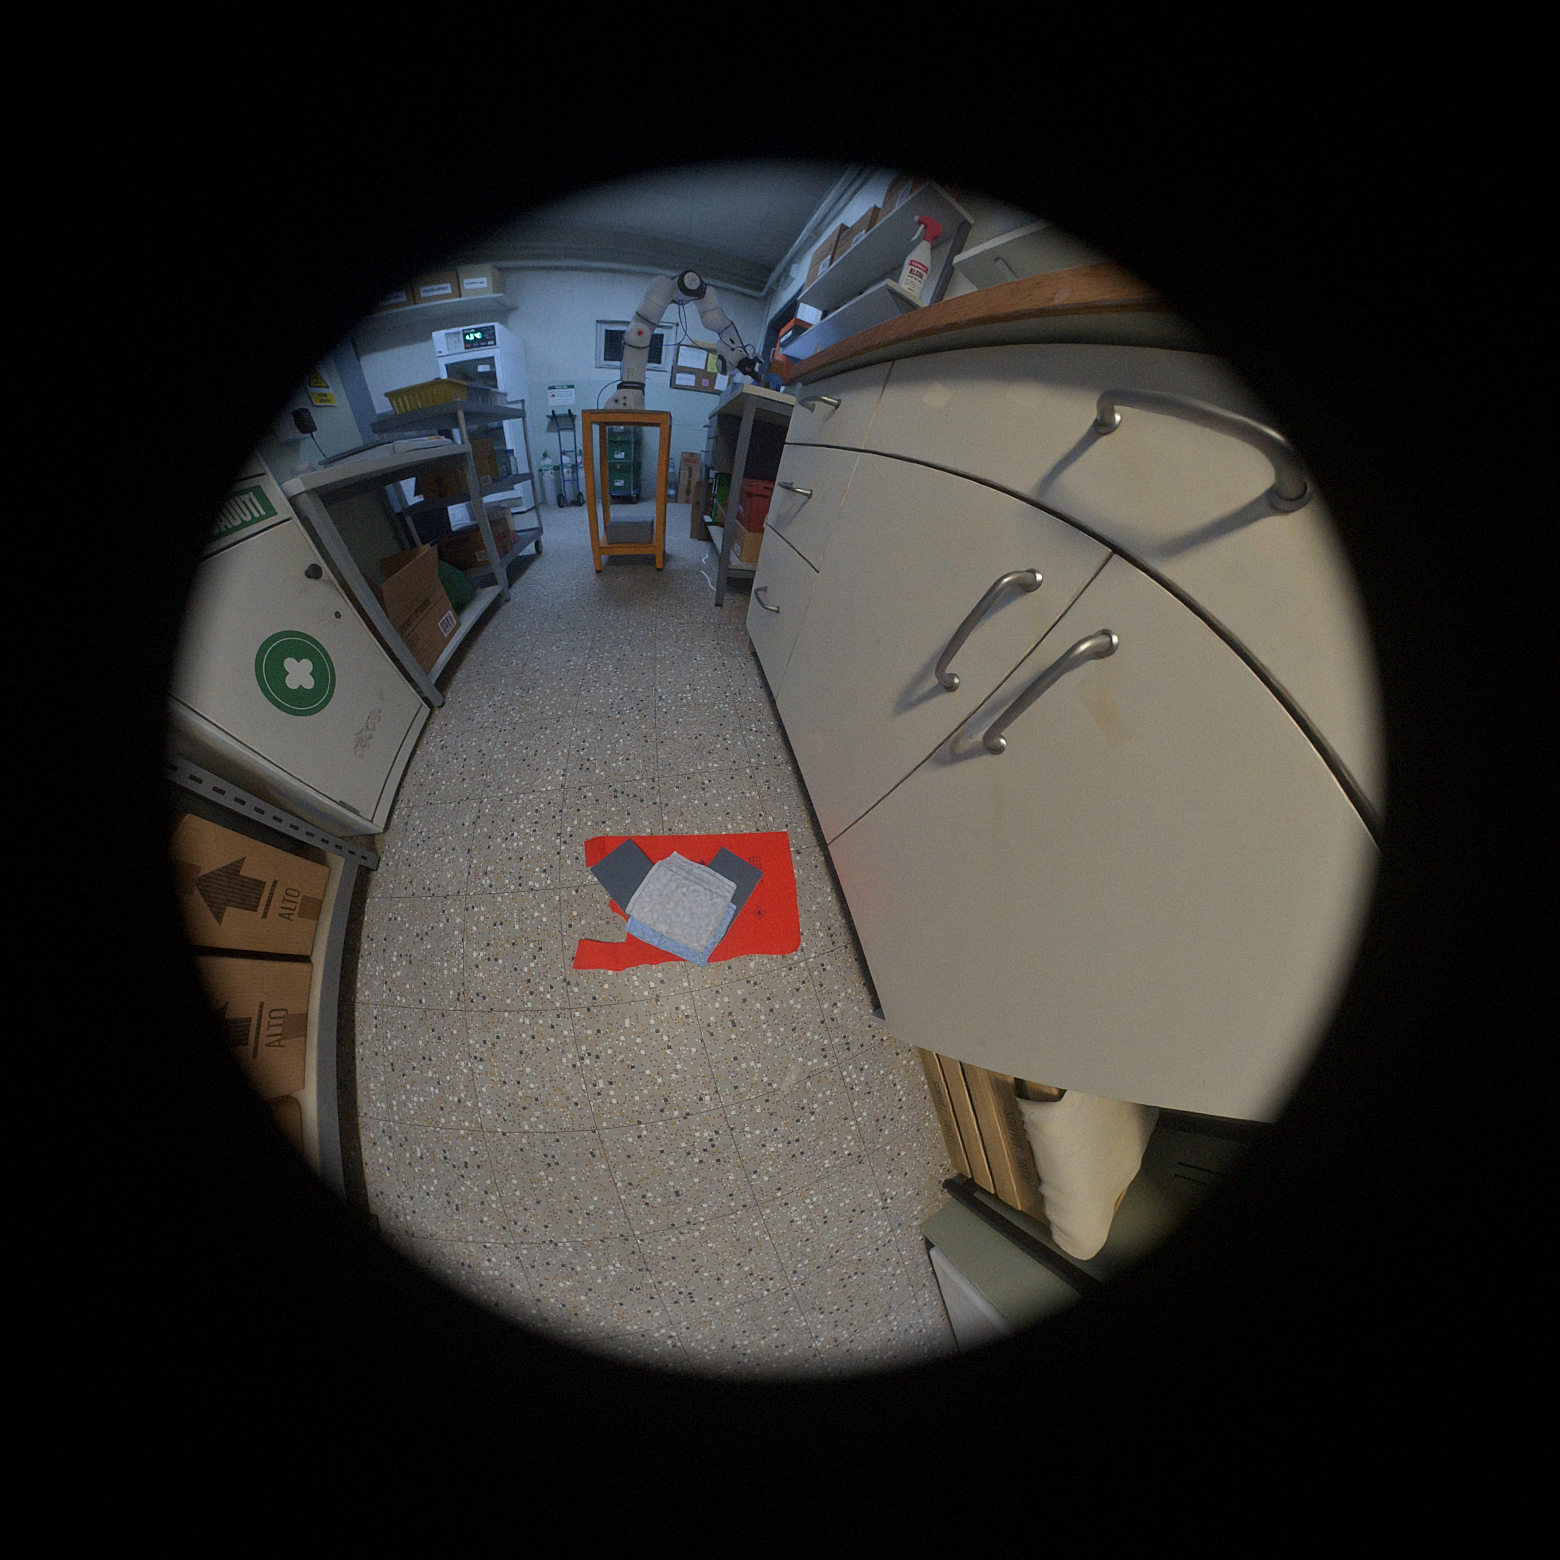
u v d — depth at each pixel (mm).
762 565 743
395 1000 237
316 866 200
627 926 454
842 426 304
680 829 642
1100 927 135
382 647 407
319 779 216
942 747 294
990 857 242
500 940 401
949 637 260
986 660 226
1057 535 131
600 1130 263
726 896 524
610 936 480
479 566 877
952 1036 266
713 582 1375
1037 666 180
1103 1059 100
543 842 537
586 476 813
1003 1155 200
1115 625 115
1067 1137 128
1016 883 213
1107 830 138
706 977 485
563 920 468
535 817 559
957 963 275
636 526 1138
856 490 328
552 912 468
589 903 502
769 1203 231
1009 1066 181
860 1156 307
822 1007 493
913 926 352
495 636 836
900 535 283
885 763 391
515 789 577
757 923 556
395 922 315
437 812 475
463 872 437
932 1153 308
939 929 307
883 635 355
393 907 327
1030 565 161
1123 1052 88
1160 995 79
